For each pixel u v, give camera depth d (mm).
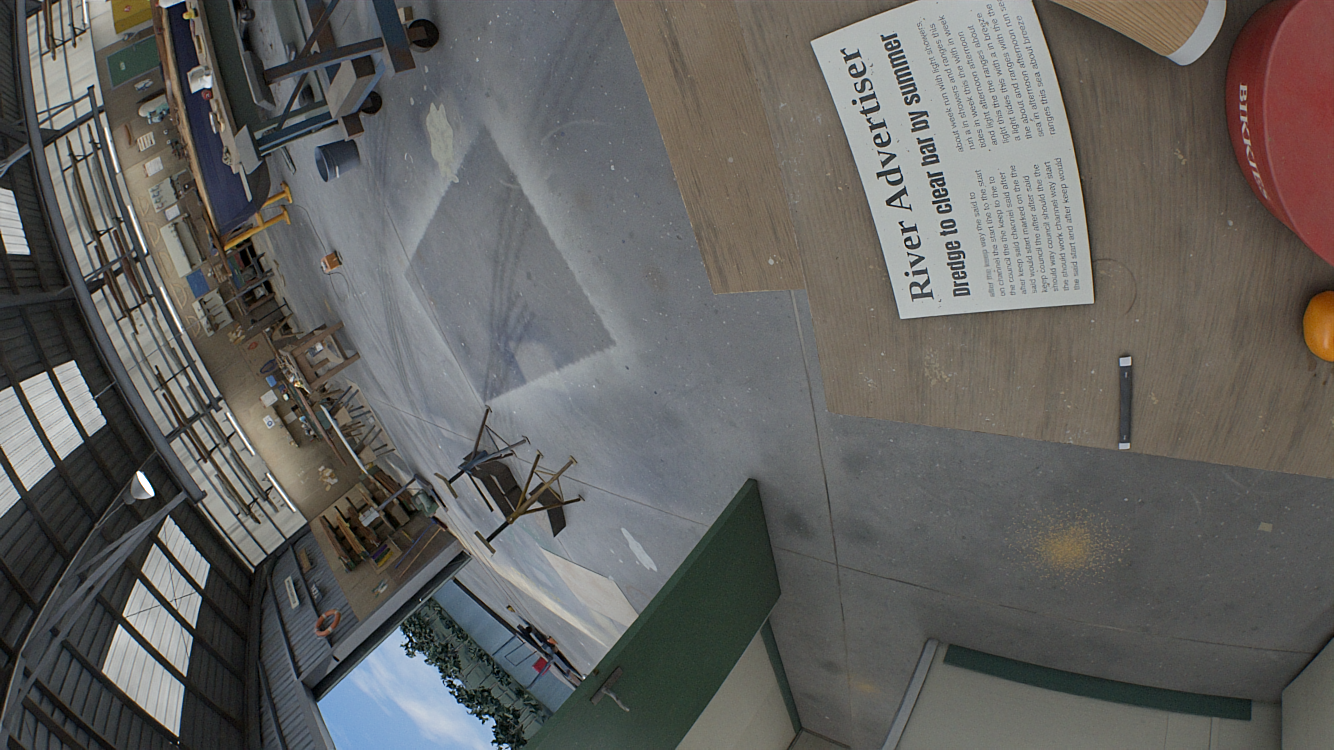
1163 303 301
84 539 3533
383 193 2670
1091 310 353
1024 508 1293
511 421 3278
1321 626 596
